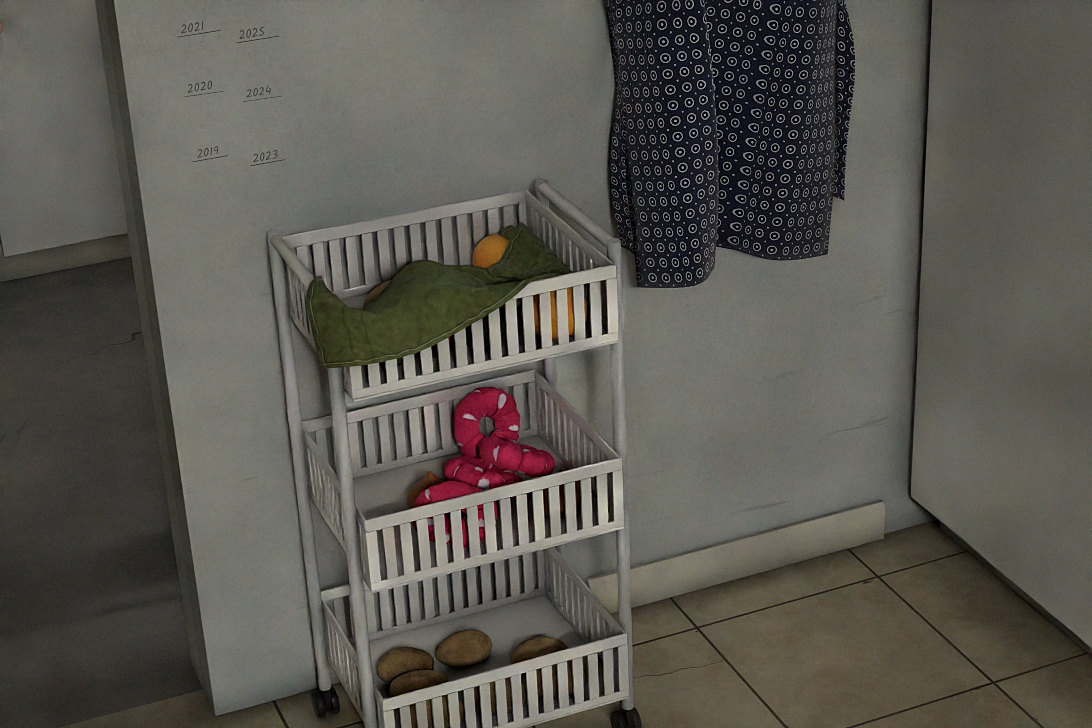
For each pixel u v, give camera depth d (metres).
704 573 3.212
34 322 4.276
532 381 2.896
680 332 3.023
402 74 2.677
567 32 2.748
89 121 4.361
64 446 3.759
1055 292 2.788
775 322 3.086
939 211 3.030
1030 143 2.769
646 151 2.755
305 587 2.940
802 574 3.250
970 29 2.848
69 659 3.117
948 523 3.202
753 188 2.879
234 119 2.608
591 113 2.814
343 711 2.965
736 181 2.887
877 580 3.224
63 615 3.232
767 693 2.960
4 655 3.134
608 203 2.883
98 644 3.152
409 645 2.949
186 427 2.759
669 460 3.112
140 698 3.016
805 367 3.144
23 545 3.437
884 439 3.269
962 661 3.011
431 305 2.433
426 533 2.568
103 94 4.350
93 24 4.279
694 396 3.081
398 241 2.719
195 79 2.566
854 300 3.130
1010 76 2.780
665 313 2.999
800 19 2.777
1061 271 2.764
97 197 4.438
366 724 2.684
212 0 2.533
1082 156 2.663
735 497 3.193
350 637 3.007
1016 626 3.088
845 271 3.100
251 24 2.566
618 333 2.587
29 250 4.424
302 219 2.703
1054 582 2.945
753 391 3.123
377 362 2.423
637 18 2.712
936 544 3.314
